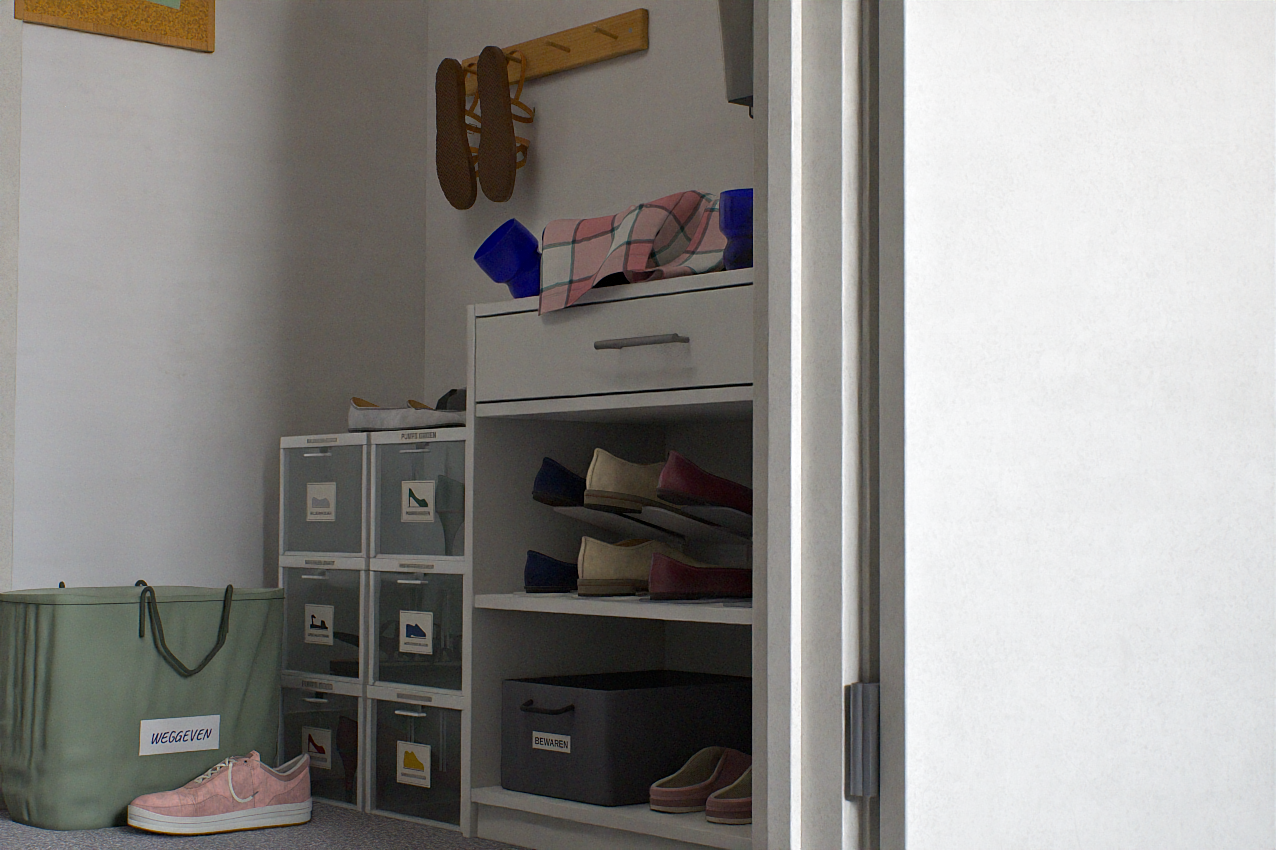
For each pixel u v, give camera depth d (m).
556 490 2.761
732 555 2.813
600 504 2.647
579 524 2.920
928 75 1.616
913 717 1.585
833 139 1.667
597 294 2.605
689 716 2.697
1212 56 1.744
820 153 1.678
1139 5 1.711
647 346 2.526
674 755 2.675
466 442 2.814
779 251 1.694
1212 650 1.717
